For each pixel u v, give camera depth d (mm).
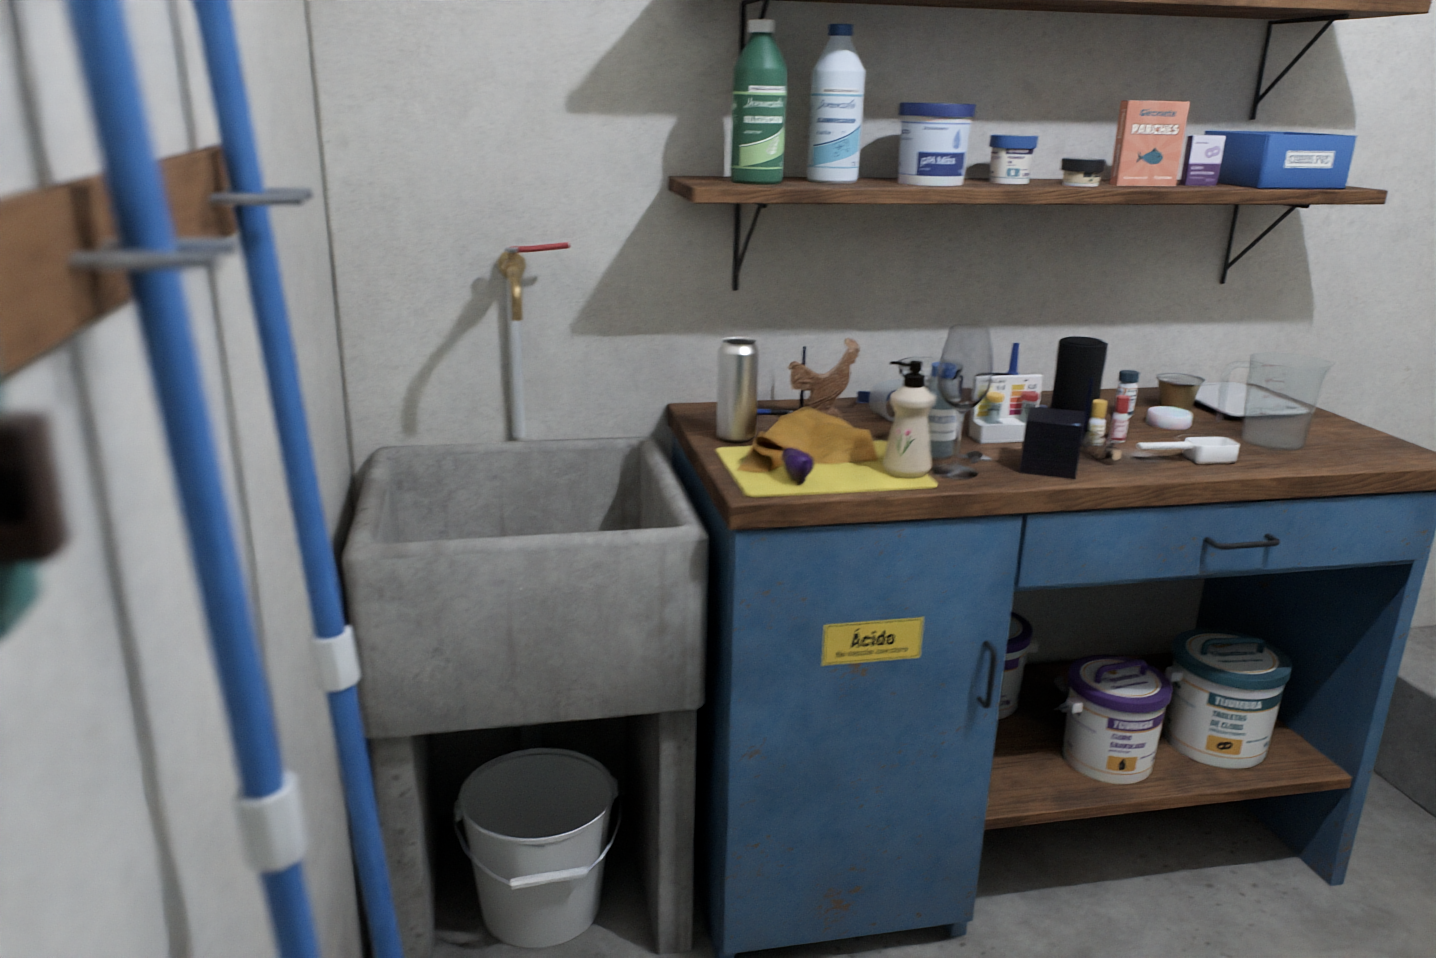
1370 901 2096
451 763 2235
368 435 1976
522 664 1636
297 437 1079
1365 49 2120
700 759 1954
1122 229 2142
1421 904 2092
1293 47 2088
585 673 1663
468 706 1641
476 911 2009
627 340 2014
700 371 2063
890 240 2053
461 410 1995
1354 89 2143
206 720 944
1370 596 1995
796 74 1917
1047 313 2170
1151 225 2152
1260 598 2280
